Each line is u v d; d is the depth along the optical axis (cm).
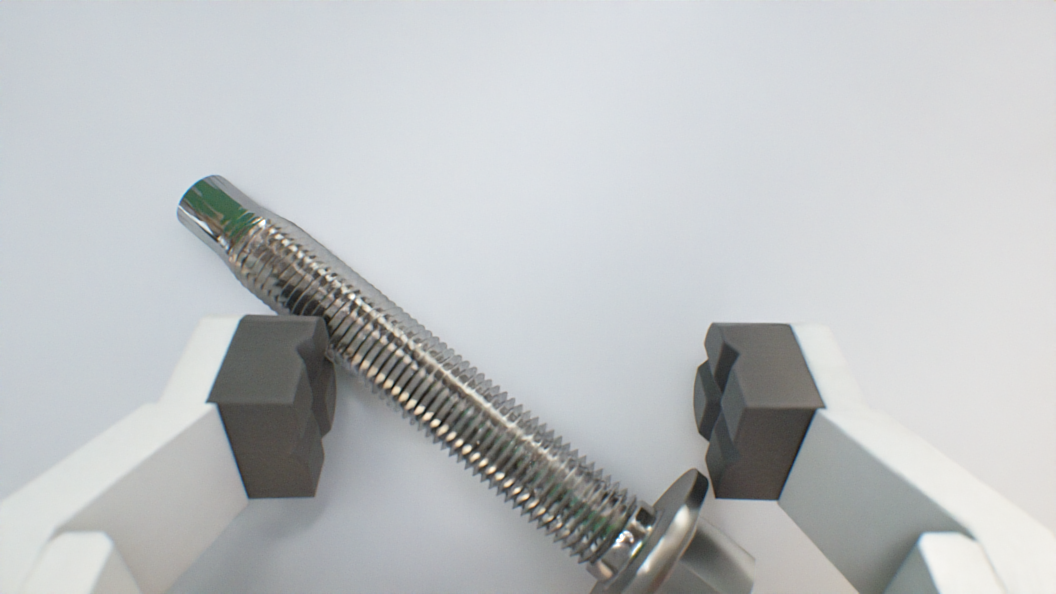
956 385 11.3
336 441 11.3
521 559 11.2
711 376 10.2
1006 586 6.7
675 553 8.7
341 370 11.4
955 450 11.2
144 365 11.4
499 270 11.5
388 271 11.5
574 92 11.7
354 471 11.3
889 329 11.4
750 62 11.7
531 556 11.2
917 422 11.3
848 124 11.6
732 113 11.7
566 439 11.3
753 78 11.7
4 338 11.5
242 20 11.8
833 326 11.4
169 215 11.6
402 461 11.3
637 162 11.6
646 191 11.6
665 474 11.2
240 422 8.4
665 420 11.3
